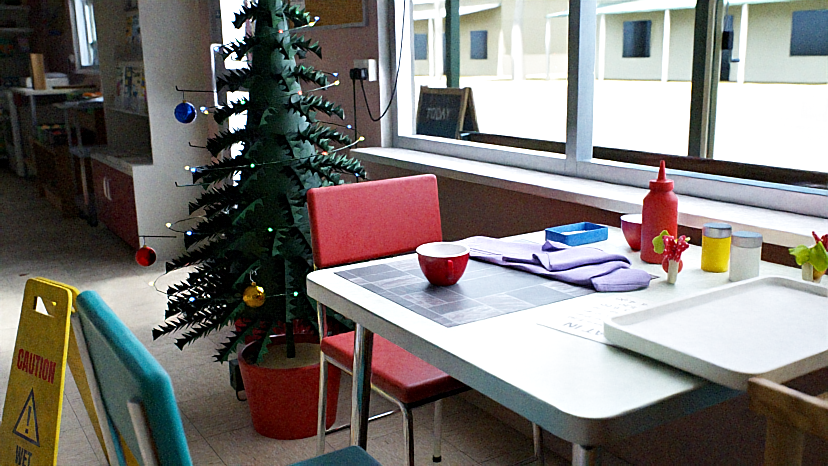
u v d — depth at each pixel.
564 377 0.983
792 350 1.006
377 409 2.610
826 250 1.334
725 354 0.997
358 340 1.465
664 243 1.319
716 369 0.933
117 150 5.377
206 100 4.565
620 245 1.639
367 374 1.483
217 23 4.250
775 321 1.113
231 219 2.130
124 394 0.900
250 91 2.267
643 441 2.016
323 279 1.437
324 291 1.392
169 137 4.489
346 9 2.989
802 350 1.005
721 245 1.412
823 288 1.220
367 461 1.323
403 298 1.311
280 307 2.160
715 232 1.408
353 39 3.001
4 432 1.992
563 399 0.921
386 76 2.890
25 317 1.973
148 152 5.259
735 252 1.352
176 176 4.550
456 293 1.332
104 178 4.957
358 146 3.085
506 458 2.278
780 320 1.117
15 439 1.959
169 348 3.202
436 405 2.206
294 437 2.415
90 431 2.499
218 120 2.194
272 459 2.301
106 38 5.312
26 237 5.289
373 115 2.952
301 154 2.279
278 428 2.404
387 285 1.387
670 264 1.332
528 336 1.127
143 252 2.333
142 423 0.800
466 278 1.420
